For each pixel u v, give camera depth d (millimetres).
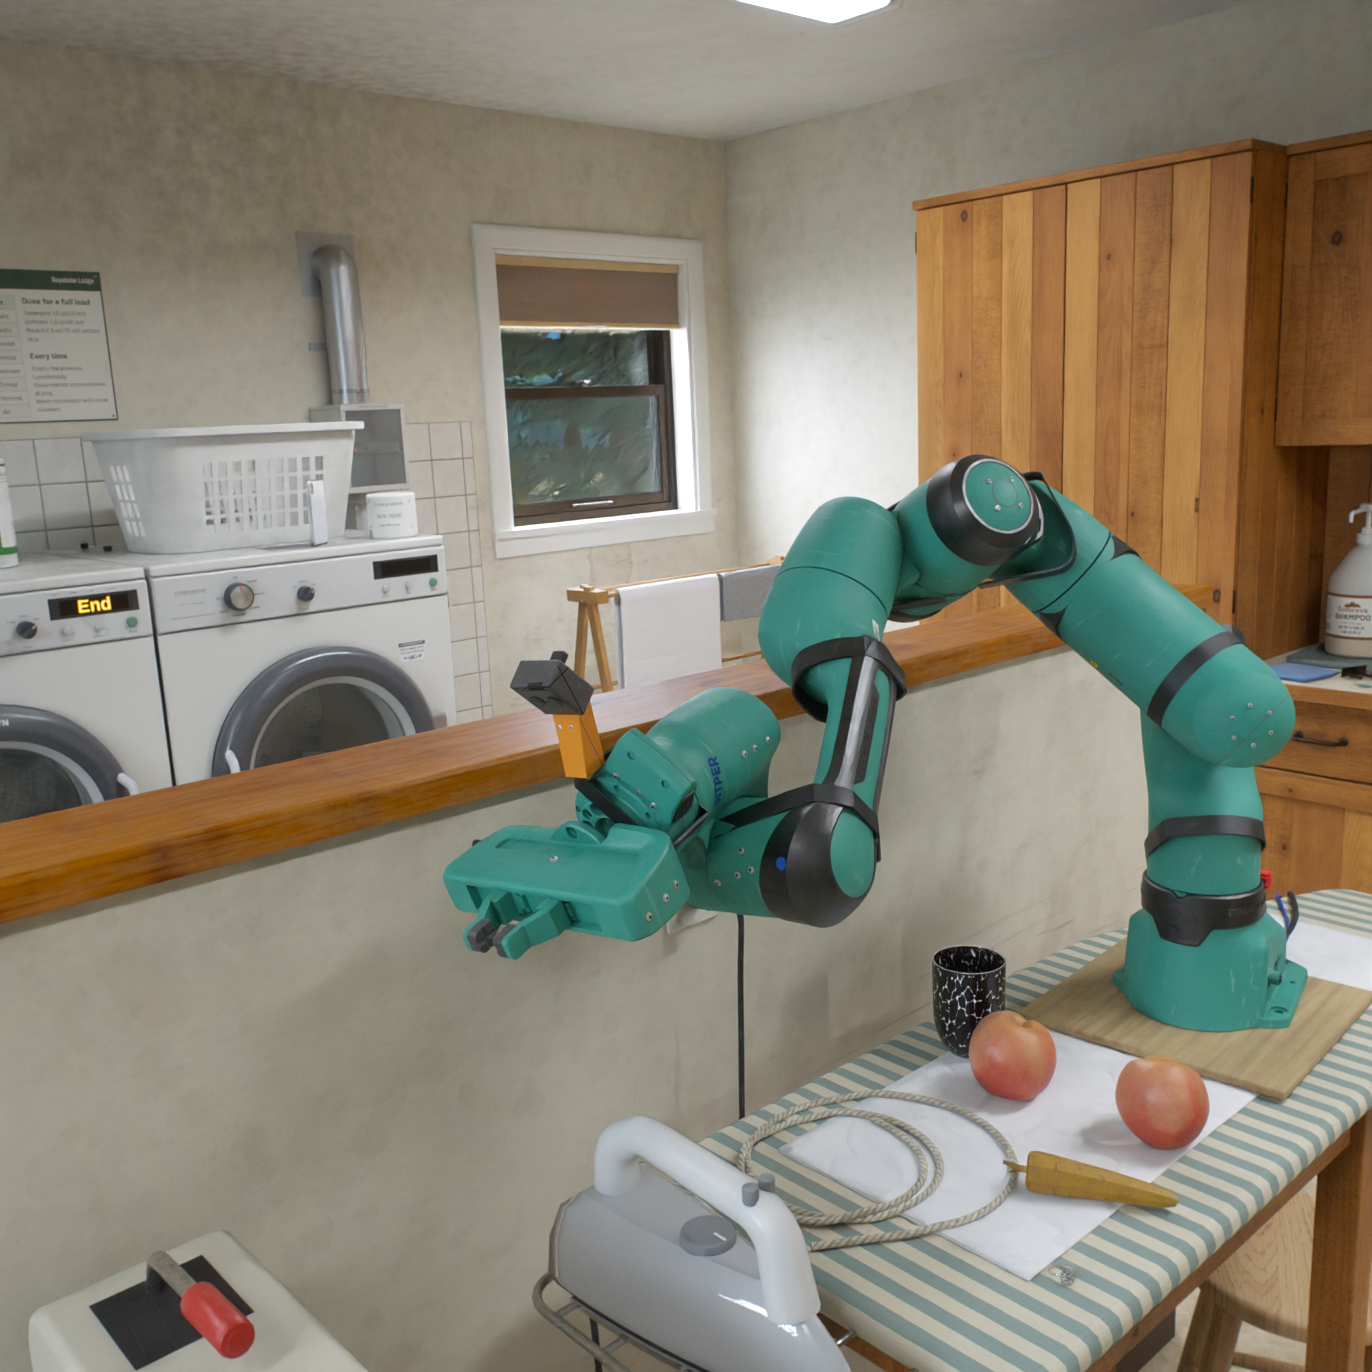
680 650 4169
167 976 959
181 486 2851
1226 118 3296
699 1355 924
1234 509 2963
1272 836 2996
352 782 1062
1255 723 1210
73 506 3291
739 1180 918
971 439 3452
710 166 4534
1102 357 3138
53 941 902
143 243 3323
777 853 996
